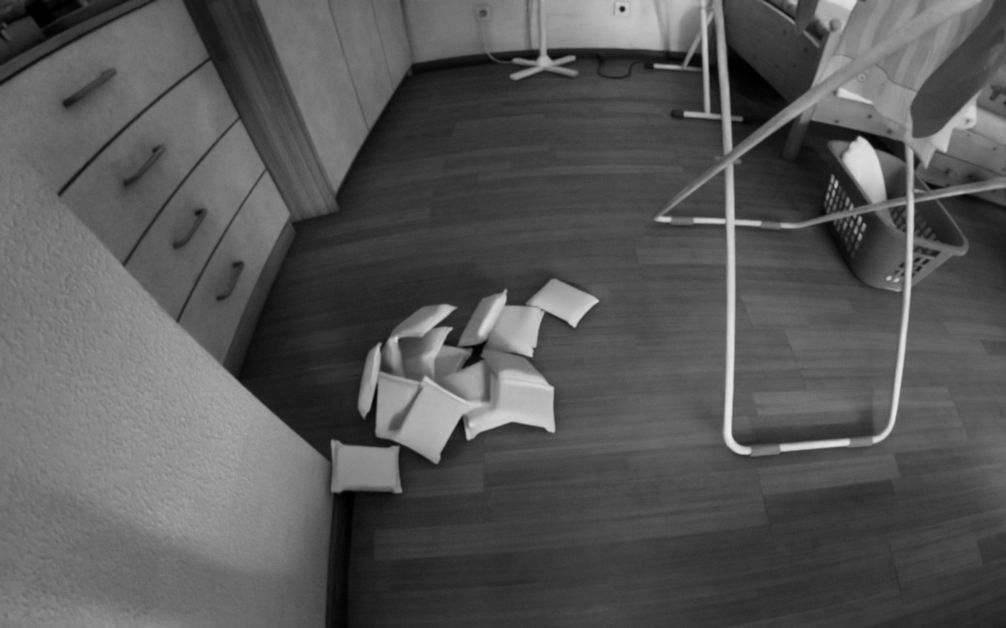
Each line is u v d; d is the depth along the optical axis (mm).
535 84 1717
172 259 664
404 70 1656
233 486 493
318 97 968
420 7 1500
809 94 375
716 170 693
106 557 272
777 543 859
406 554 813
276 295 1085
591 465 908
